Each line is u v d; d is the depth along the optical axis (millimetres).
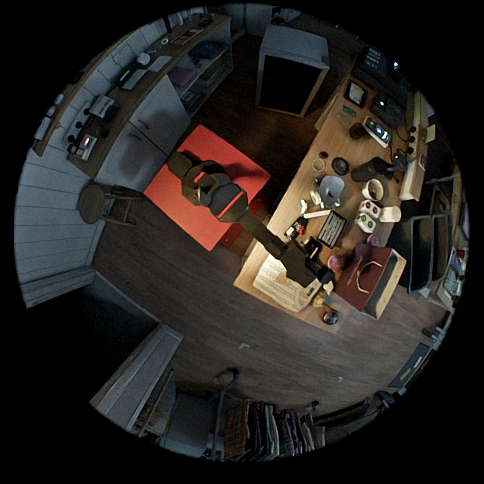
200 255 1859
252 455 875
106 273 1882
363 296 668
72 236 1404
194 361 1897
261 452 912
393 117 783
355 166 909
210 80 1638
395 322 1855
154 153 1507
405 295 1843
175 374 1909
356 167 862
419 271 1085
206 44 1267
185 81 1301
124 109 934
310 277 516
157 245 1862
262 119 1811
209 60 1327
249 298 1865
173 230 1856
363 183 911
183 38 905
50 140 716
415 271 1135
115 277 1881
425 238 1021
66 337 1936
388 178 899
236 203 533
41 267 1049
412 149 801
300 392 1898
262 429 1210
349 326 1862
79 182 1224
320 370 1884
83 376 1961
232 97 1807
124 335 1903
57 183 975
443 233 995
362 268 752
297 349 1877
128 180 1370
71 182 1128
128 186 1413
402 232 1072
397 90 730
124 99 932
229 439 1143
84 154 915
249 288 934
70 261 1484
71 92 537
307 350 1876
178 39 905
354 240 921
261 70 1186
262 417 1382
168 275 1870
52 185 929
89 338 1920
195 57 1298
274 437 1118
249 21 1489
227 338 1881
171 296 1876
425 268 1015
